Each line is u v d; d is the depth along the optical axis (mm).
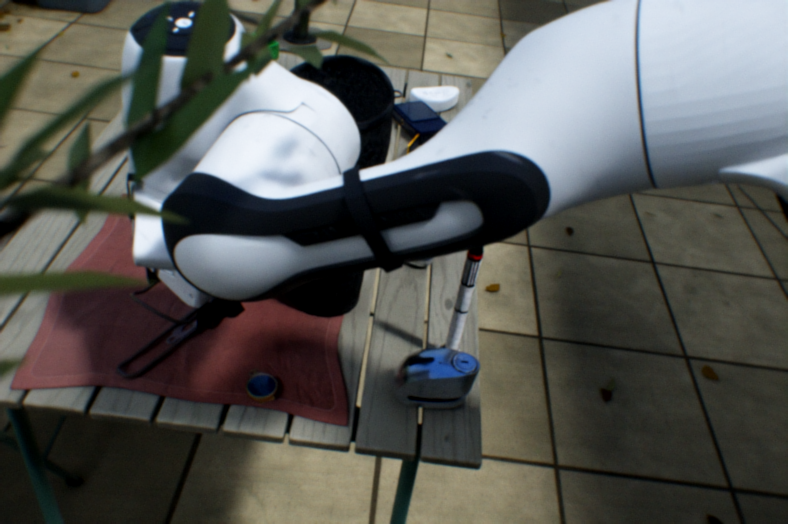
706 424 1640
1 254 806
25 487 1332
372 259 396
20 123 2341
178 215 409
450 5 3723
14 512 1291
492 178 344
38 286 129
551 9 3852
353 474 1434
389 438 665
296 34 3103
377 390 709
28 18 3007
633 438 1584
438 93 1205
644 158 344
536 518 1399
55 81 2595
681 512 1448
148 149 184
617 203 2359
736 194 2494
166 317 657
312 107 467
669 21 323
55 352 701
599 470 1508
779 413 1693
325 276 418
